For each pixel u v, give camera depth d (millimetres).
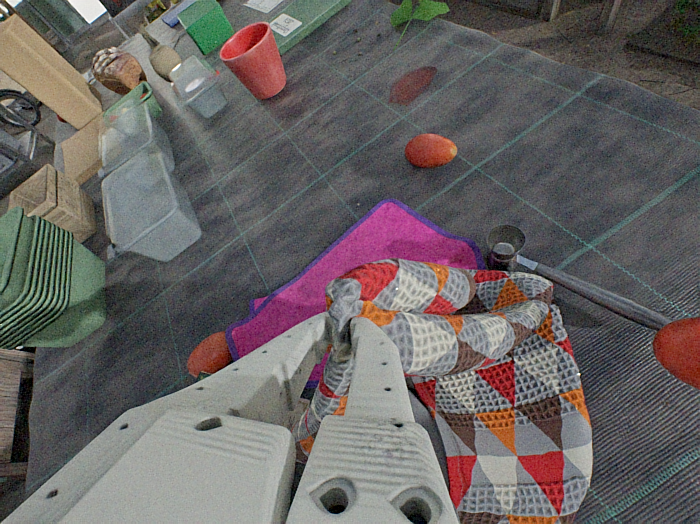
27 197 653
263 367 84
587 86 384
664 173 310
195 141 672
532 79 423
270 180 523
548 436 236
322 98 577
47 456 423
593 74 389
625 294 276
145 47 1100
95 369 467
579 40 1433
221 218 522
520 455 231
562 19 1530
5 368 1563
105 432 59
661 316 240
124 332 481
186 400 71
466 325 178
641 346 257
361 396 72
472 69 472
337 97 562
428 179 409
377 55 577
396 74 532
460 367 174
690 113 326
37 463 423
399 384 76
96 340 495
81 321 475
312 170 497
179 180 623
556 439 234
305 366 99
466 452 222
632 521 216
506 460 227
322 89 590
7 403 1480
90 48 4651
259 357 89
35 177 641
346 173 467
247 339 381
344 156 485
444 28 539
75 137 895
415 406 250
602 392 252
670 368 186
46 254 461
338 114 539
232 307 428
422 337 146
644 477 223
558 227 323
